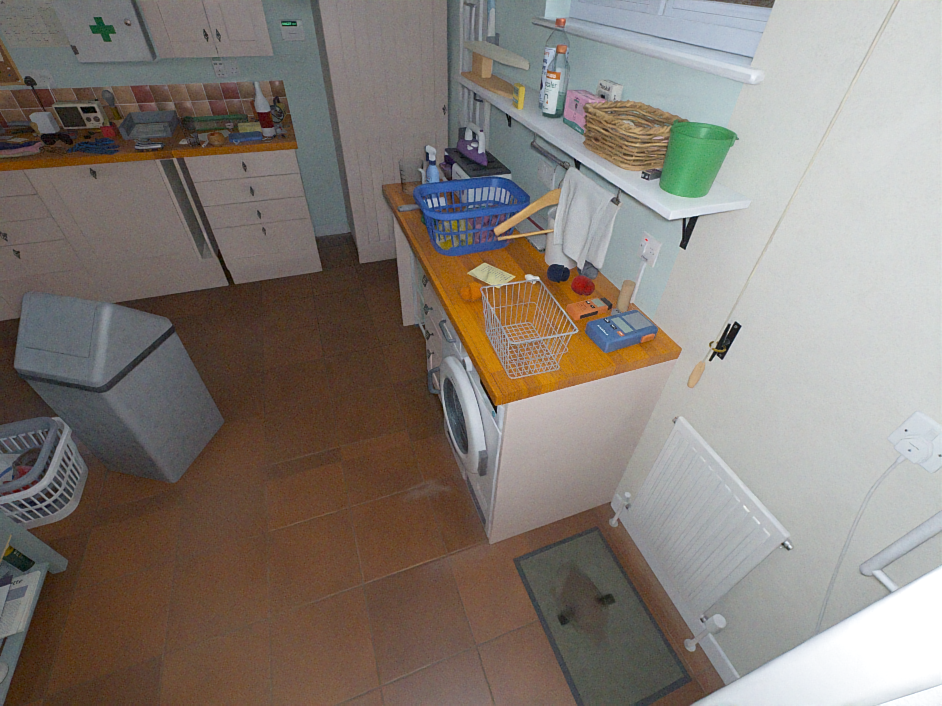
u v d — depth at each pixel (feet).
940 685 0.967
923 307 2.542
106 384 5.017
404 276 8.481
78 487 6.110
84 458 6.625
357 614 5.198
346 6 7.639
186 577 5.433
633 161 3.828
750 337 3.662
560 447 4.839
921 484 2.734
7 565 5.141
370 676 4.756
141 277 9.364
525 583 5.520
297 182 9.090
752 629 4.325
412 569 5.603
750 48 3.484
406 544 5.838
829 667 1.173
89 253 8.582
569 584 5.513
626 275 5.009
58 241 8.275
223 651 4.876
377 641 5.002
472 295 4.776
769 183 3.239
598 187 3.909
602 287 5.200
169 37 7.944
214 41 8.469
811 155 2.932
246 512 6.086
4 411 7.224
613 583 5.541
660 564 5.220
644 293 4.786
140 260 8.985
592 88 4.882
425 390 7.916
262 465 6.649
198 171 8.353
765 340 3.538
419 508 6.224
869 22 2.499
